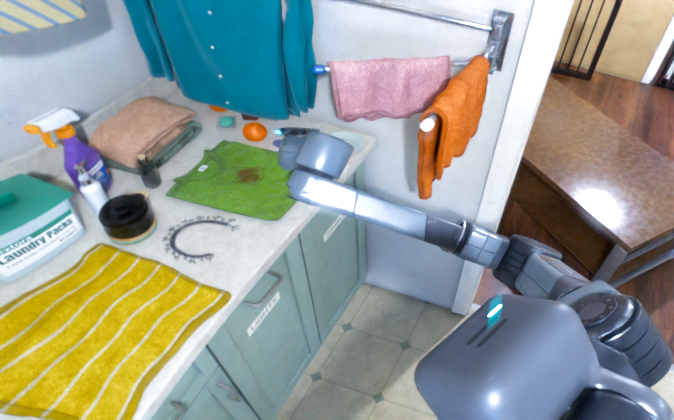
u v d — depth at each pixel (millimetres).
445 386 251
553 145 2195
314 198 821
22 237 838
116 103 1173
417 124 1284
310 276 1342
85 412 721
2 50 924
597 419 253
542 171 2047
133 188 1086
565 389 265
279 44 1065
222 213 1076
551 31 985
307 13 1008
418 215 876
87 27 1034
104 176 1042
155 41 1141
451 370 255
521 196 2311
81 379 754
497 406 235
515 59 1067
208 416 1042
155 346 821
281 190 1139
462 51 1088
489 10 1001
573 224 2223
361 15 1089
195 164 1173
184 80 1213
